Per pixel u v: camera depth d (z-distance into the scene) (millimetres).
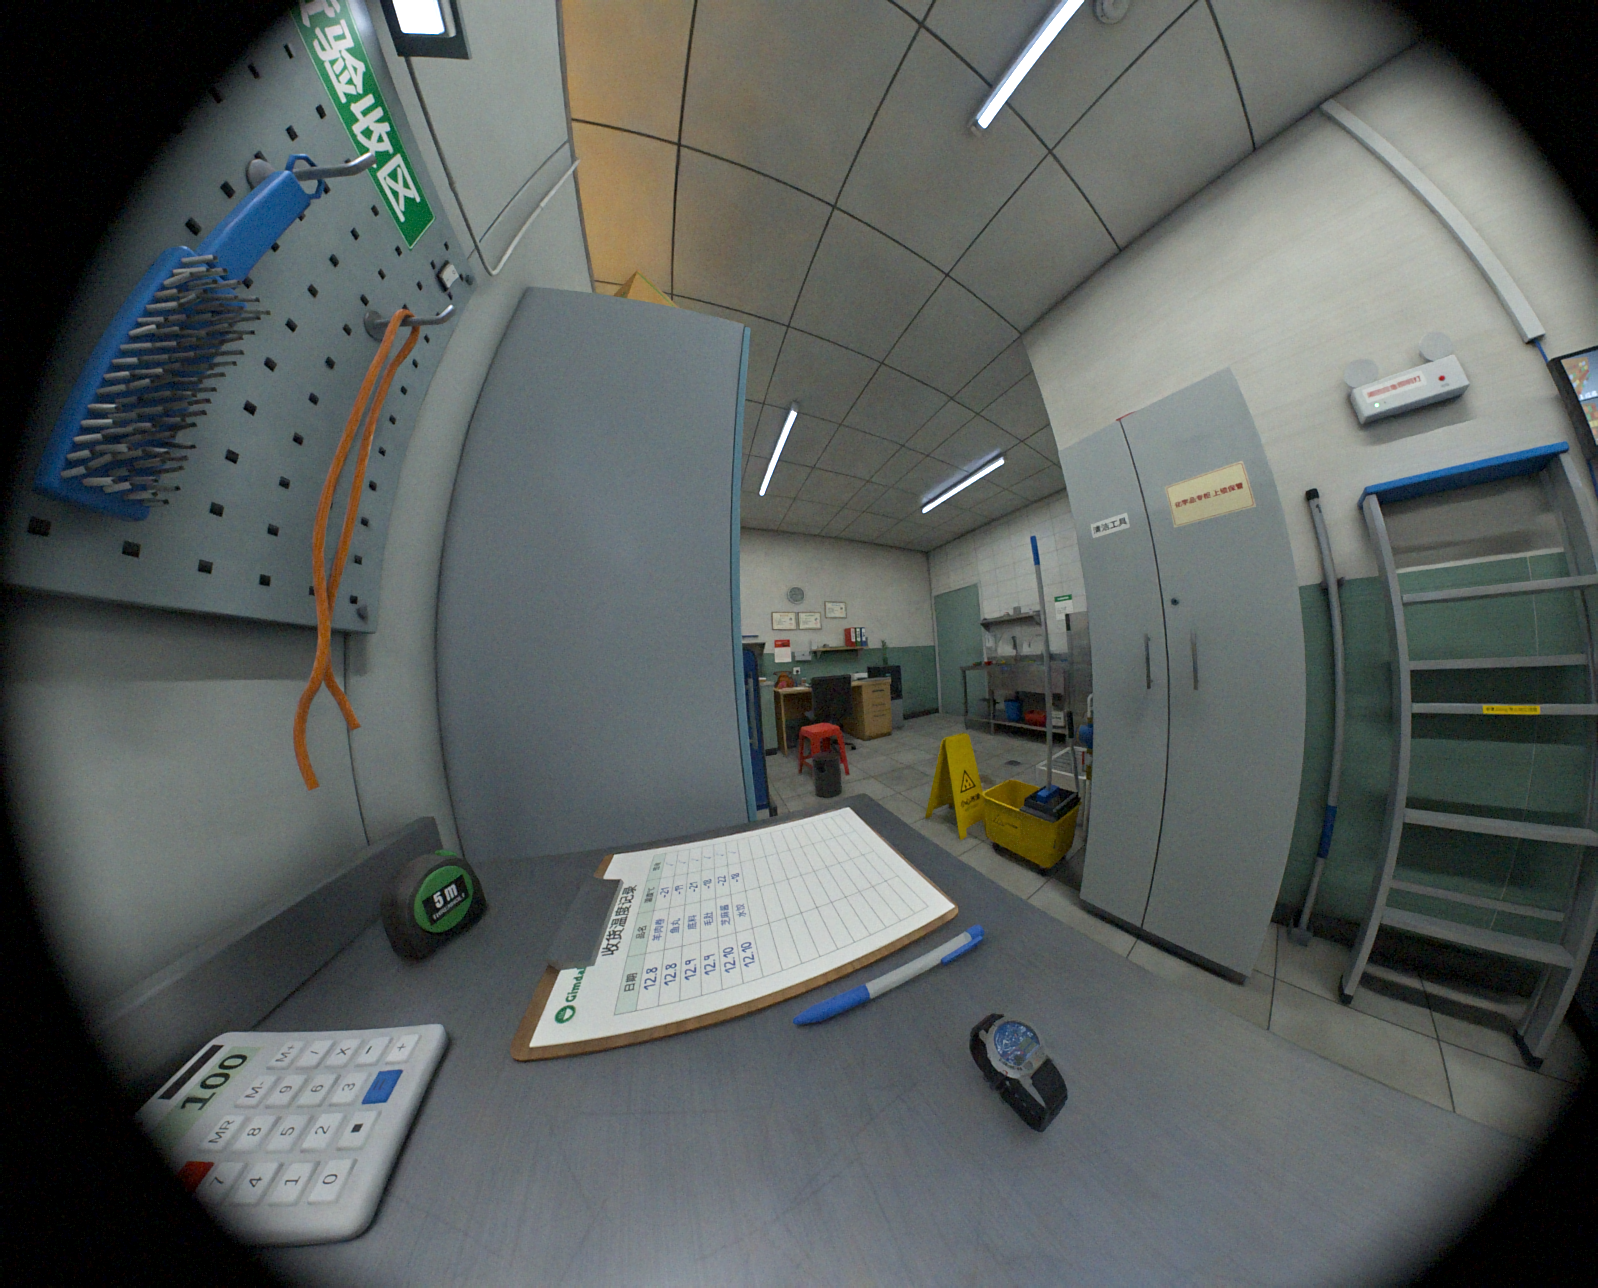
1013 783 1456
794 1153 57
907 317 1182
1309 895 405
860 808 393
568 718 330
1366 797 351
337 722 123
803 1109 75
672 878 239
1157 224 532
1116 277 751
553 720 320
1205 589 577
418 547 217
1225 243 396
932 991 135
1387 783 310
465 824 249
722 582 439
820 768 2101
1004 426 2010
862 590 4422
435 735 240
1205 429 507
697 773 405
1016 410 1826
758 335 1237
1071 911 852
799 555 3988
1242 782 492
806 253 851
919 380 1619
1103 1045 81
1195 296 554
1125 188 455
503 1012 87
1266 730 456
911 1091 81
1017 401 1738
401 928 90
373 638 165
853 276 967
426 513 221
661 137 364
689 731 405
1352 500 372
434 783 225
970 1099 74
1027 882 1058
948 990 134
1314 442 421
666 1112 66
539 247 252
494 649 288
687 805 394
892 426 2055
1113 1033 85
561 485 330
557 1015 95
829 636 4132
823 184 592
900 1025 116
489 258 179
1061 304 996
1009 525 3597
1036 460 2422
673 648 402
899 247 836
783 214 686
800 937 180
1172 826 629
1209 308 535
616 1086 71
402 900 97
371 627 151
